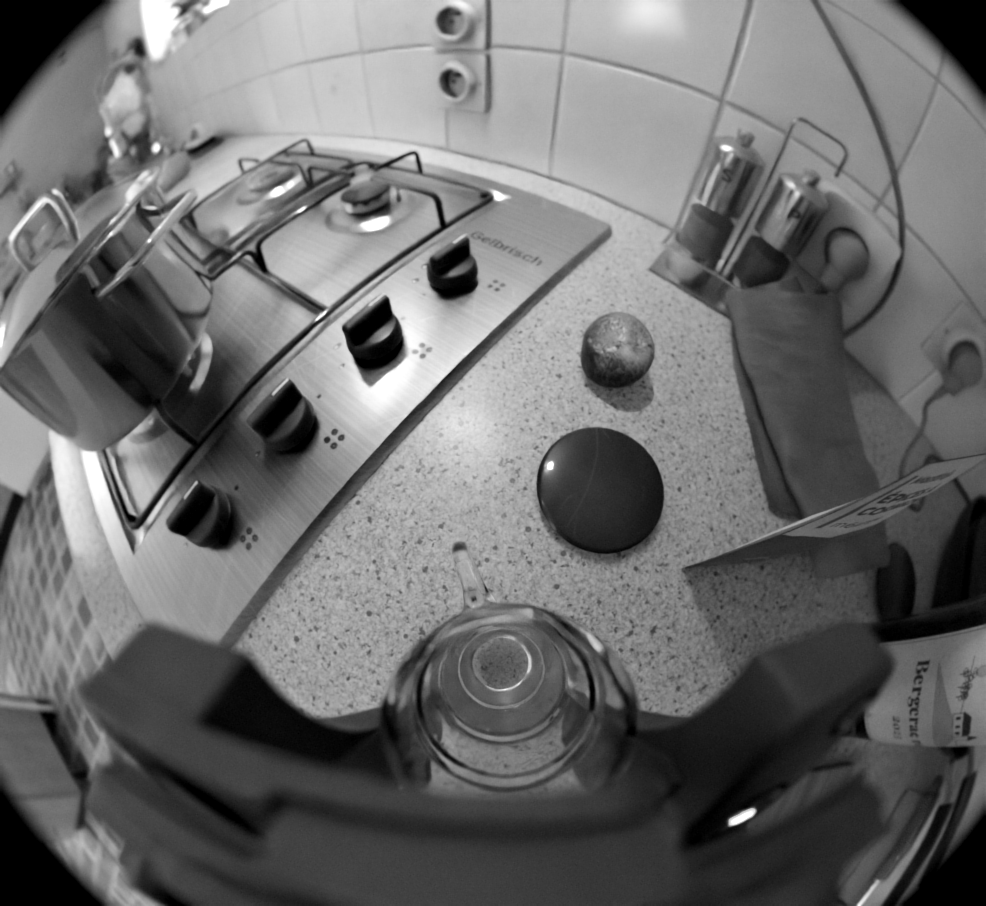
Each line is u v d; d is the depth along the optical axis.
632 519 0.186
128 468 0.196
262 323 0.249
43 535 0.931
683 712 0.153
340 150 0.388
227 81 0.380
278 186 0.348
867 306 0.215
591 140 0.281
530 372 0.234
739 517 0.198
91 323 0.101
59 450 0.202
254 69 0.338
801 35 0.072
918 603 0.162
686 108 0.199
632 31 0.156
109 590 0.160
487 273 0.261
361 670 0.162
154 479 0.194
